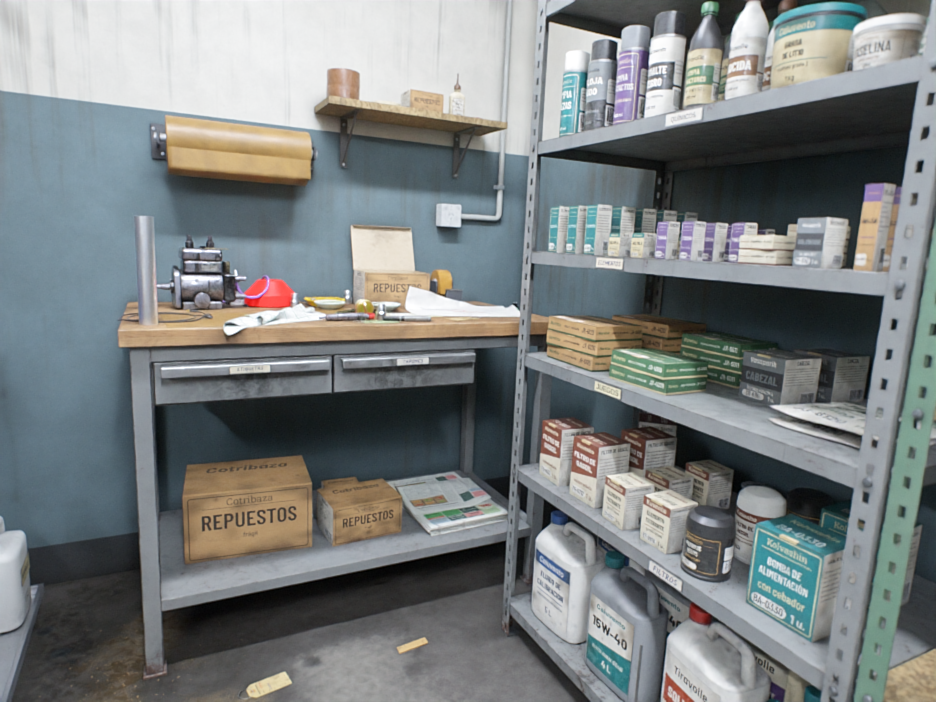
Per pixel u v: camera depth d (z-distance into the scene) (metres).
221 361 1.488
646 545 1.284
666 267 1.165
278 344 1.542
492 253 2.416
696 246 1.147
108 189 1.804
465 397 2.414
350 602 1.893
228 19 1.868
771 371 1.184
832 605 0.994
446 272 2.217
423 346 1.724
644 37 1.270
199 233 1.933
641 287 1.886
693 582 1.149
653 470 1.446
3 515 1.826
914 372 0.786
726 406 1.172
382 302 1.985
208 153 1.774
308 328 1.548
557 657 1.546
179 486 2.037
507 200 2.406
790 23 0.948
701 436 1.698
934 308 0.763
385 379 1.689
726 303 1.606
